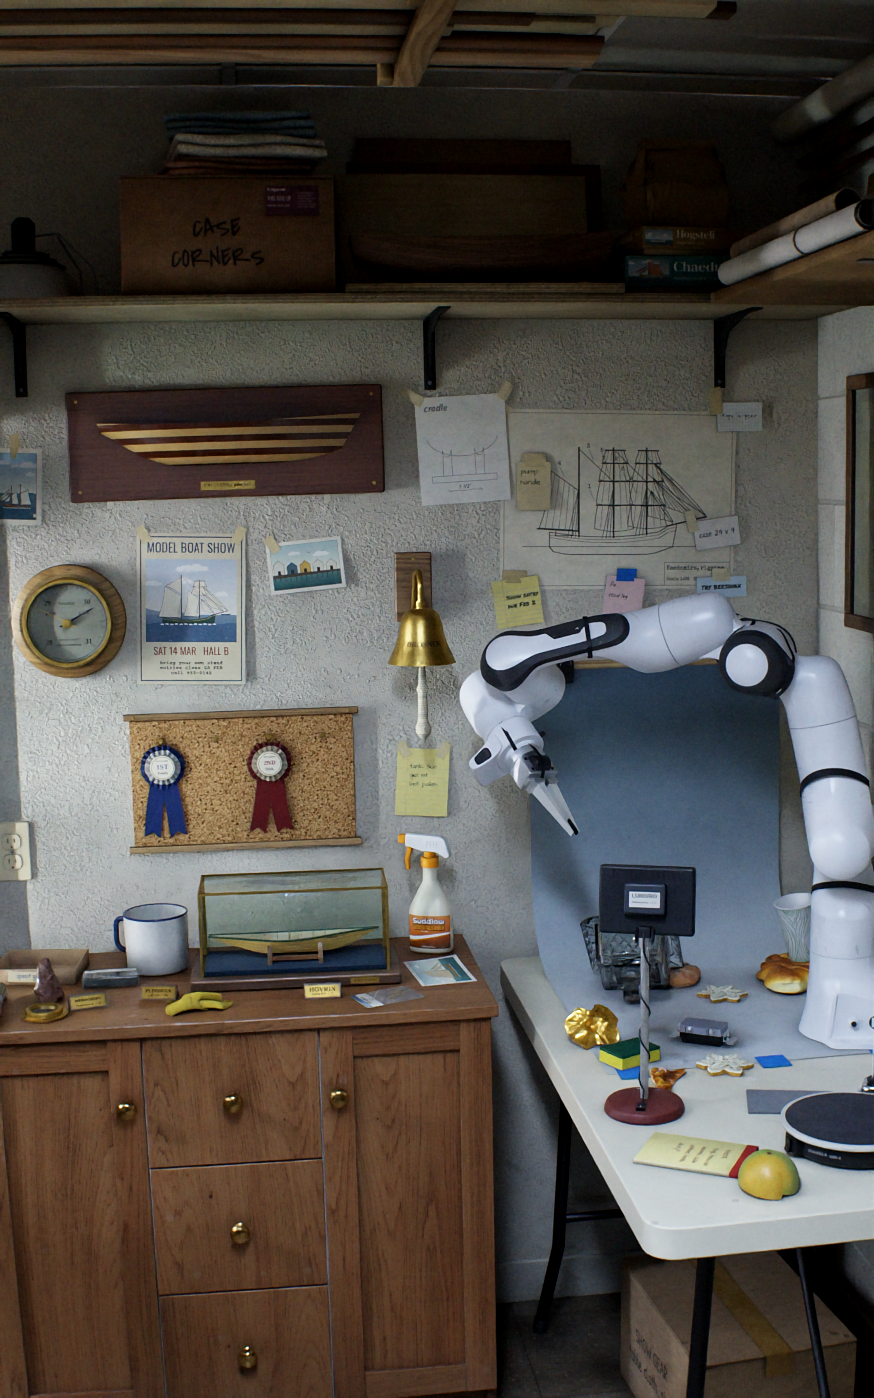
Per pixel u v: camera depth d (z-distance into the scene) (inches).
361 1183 106.39
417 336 116.59
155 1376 105.75
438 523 118.60
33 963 115.14
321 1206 105.86
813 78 113.31
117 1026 101.87
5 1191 102.57
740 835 124.00
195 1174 104.30
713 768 123.02
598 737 121.39
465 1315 108.45
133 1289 104.72
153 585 116.05
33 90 110.34
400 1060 105.66
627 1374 114.55
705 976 116.64
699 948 120.91
